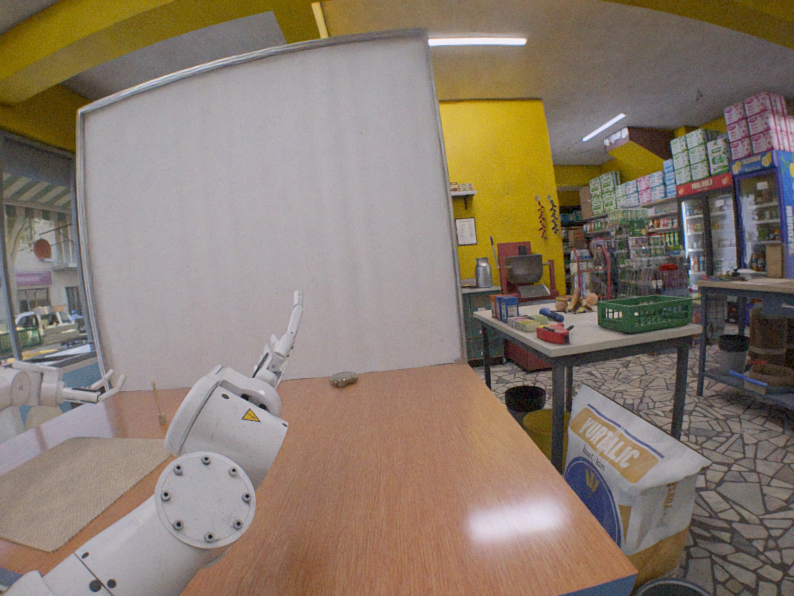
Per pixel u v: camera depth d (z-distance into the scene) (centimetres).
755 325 191.0
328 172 102.9
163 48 205.1
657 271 297.6
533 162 382.8
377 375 106.5
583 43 251.2
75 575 15.1
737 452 133.3
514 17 222.0
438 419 70.0
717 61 242.1
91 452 62.2
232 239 105.6
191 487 23.3
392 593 29.4
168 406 93.1
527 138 379.0
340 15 212.0
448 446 58.4
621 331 114.0
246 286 108.0
